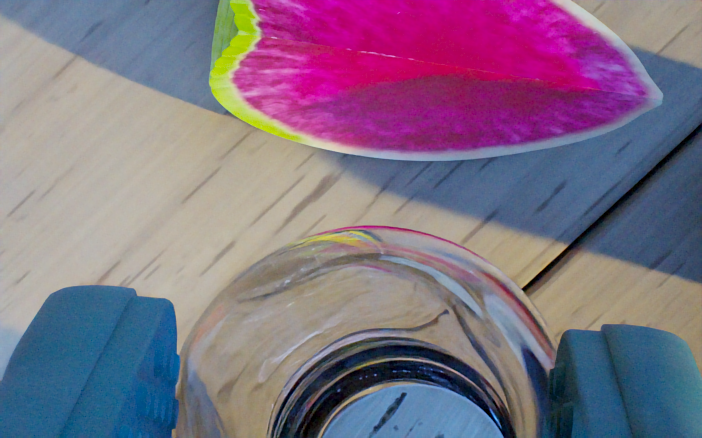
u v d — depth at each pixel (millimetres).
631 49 322
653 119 323
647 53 322
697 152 323
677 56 321
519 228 328
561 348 140
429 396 119
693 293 325
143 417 127
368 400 119
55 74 333
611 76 291
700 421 121
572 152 325
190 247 334
